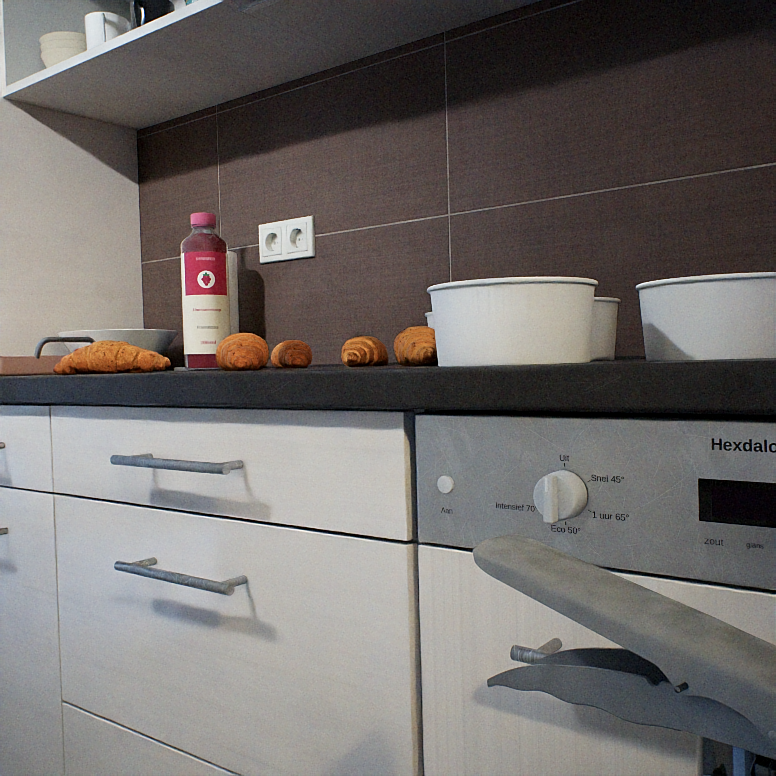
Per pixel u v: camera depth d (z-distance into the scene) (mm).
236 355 1014
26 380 1115
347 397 765
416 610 767
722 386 559
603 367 612
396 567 763
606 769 643
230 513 902
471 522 711
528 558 459
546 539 667
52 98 1700
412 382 719
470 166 1391
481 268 1386
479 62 1372
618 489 628
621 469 626
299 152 1630
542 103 1305
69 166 1807
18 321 1712
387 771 780
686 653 369
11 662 1211
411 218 1470
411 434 761
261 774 888
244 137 1725
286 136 1650
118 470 1027
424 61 1440
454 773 732
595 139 1254
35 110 1744
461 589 720
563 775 667
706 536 589
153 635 996
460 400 689
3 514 1208
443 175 1425
